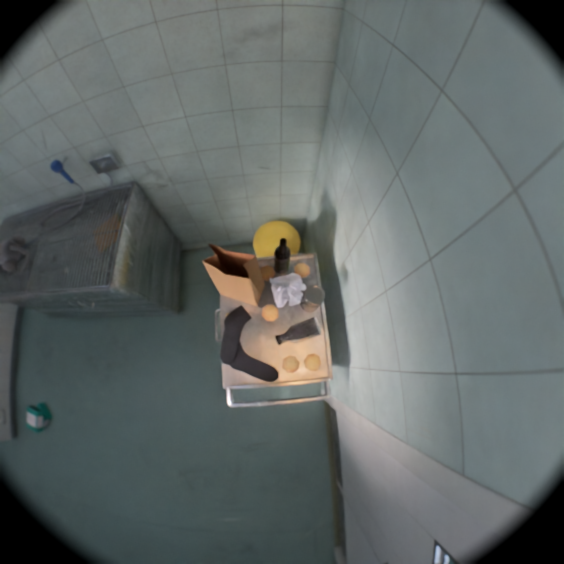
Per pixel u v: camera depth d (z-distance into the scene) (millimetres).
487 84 174
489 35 137
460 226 285
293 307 894
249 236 1826
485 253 242
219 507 1187
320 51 612
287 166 1166
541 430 133
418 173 368
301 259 966
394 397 504
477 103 200
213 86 709
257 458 1349
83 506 1042
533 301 171
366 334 698
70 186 1002
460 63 199
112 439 1326
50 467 1133
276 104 818
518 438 160
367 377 690
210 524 1123
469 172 248
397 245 482
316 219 1335
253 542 1075
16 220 1081
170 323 1692
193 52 570
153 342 1633
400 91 356
